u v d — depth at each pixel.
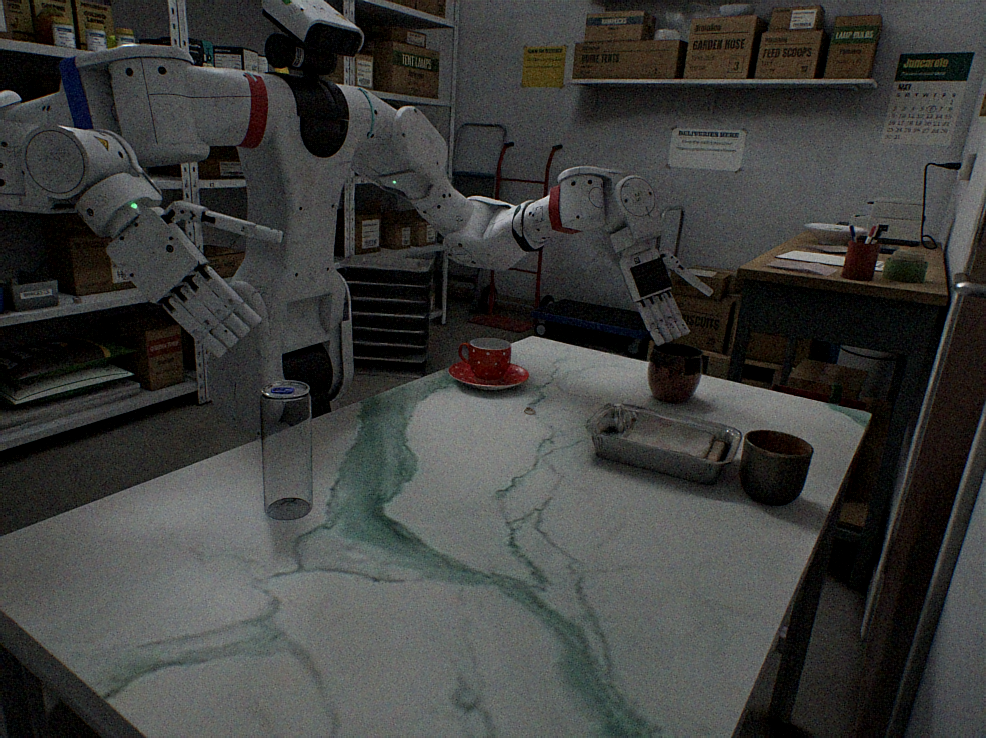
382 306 3.680
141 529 0.793
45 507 2.163
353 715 0.557
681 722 0.568
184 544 0.769
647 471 1.003
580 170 1.214
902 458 2.093
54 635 0.626
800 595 1.389
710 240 4.170
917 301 1.714
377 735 0.539
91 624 0.641
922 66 3.447
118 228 0.775
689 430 1.081
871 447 2.482
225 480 0.911
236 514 0.833
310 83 1.060
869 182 3.675
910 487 1.608
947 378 1.394
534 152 4.641
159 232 0.783
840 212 3.777
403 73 3.757
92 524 0.798
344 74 3.309
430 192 1.338
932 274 1.969
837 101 3.667
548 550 0.795
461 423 1.135
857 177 3.698
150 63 0.881
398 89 3.751
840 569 2.071
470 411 1.187
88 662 0.597
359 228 3.767
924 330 1.738
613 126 4.320
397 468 0.970
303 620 0.660
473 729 0.550
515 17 4.493
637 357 4.046
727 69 3.649
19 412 2.473
